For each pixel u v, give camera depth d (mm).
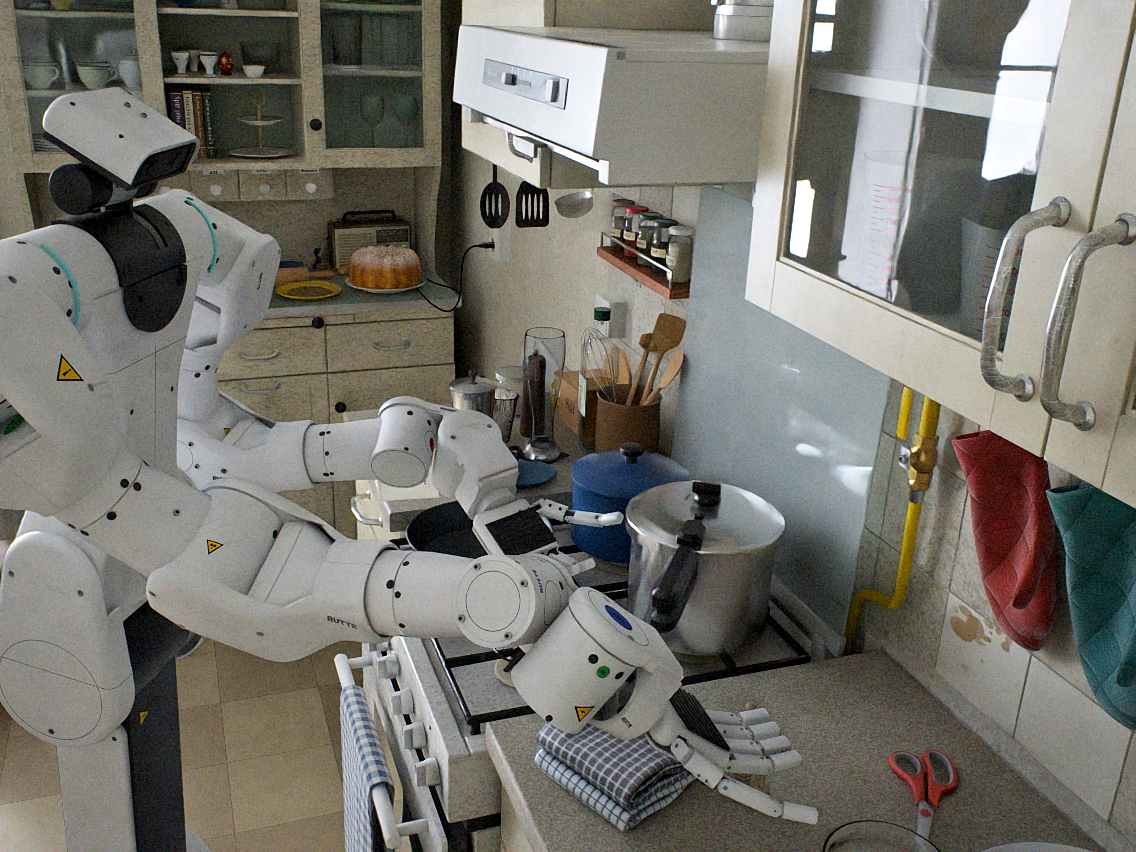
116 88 1084
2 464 906
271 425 1507
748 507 1581
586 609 884
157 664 1273
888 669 1522
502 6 1894
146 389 1142
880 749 1358
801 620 1647
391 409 1438
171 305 1135
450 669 1531
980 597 1374
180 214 1172
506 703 1509
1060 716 1263
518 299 3120
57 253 990
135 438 1144
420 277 3399
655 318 2223
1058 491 1136
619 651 875
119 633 1174
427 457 1410
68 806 1327
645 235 2093
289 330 3220
